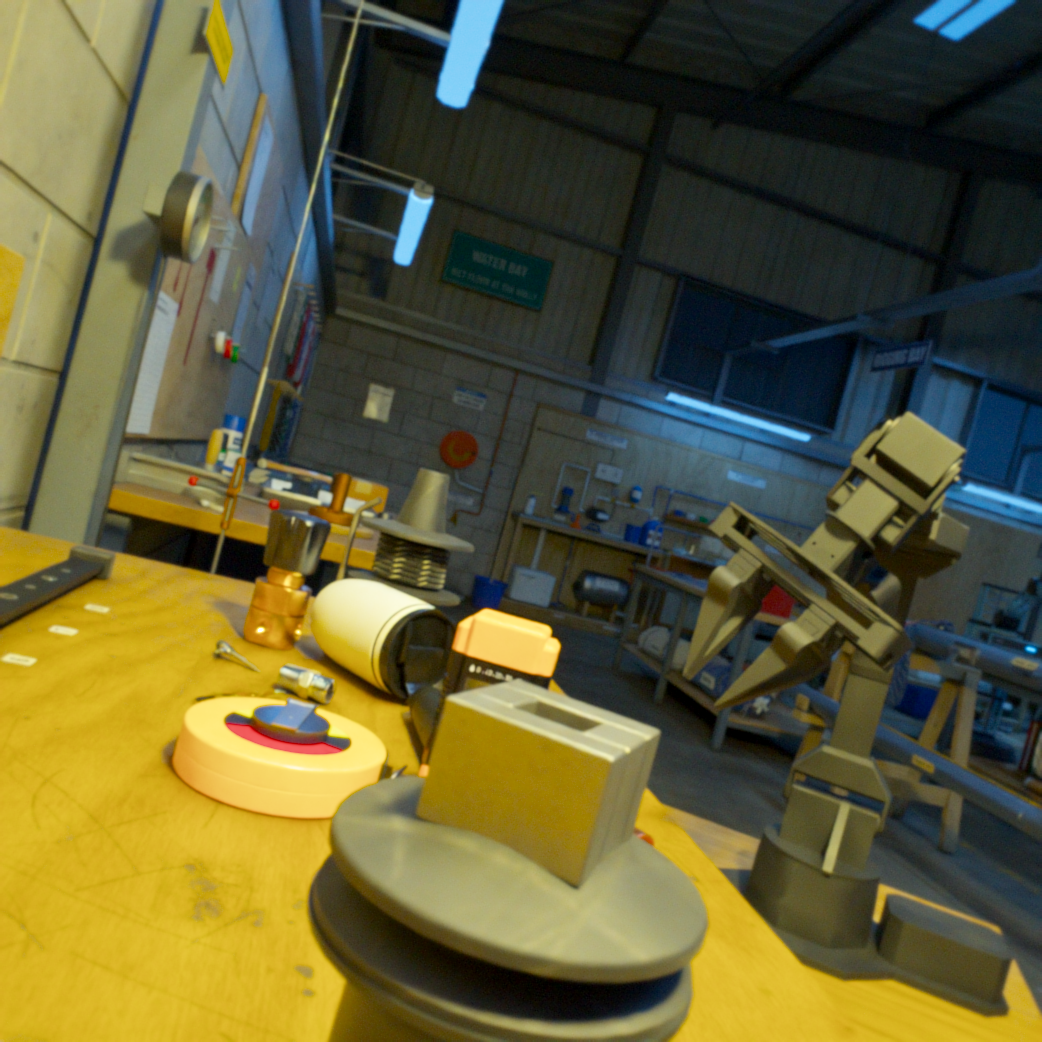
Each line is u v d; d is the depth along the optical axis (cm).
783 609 499.0
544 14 821.2
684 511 891.5
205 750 48.8
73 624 74.8
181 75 135.6
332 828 21.5
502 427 850.1
